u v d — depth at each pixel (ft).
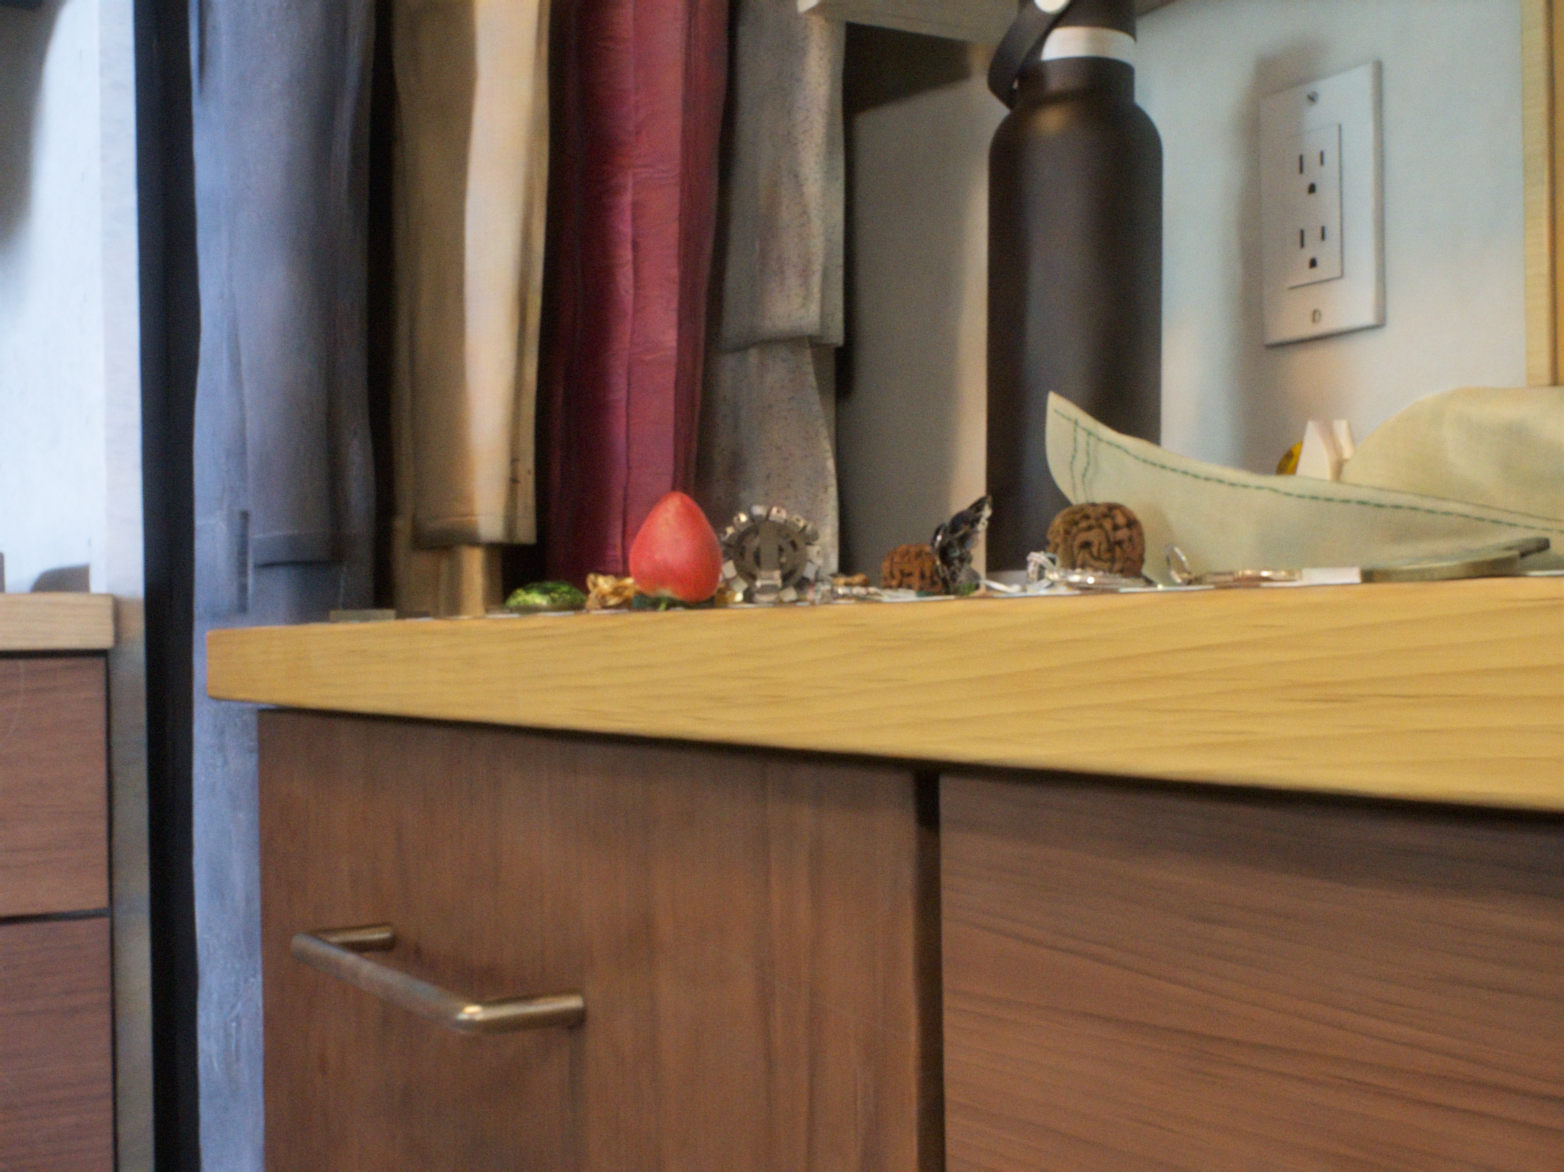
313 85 2.918
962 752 1.192
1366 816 1.011
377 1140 2.356
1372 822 1.006
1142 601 1.049
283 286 2.955
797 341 3.560
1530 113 2.558
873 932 1.402
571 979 1.858
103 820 3.272
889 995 1.385
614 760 1.768
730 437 3.684
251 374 3.047
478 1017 1.788
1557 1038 0.911
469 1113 2.093
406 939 2.256
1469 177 2.698
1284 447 3.008
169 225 3.624
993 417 2.742
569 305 3.485
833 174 3.540
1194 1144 1.125
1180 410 3.208
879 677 1.269
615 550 3.324
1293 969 1.056
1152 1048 1.155
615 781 1.767
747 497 3.673
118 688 3.345
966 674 1.186
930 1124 1.364
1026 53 2.725
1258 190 3.047
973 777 1.308
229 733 3.154
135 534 3.360
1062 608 1.106
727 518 3.678
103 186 3.336
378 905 2.339
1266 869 1.072
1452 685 0.869
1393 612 0.897
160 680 3.695
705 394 3.696
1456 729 0.867
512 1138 1.990
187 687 3.546
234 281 3.163
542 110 3.129
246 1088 3.266
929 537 3.835
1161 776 1.041
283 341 2.958
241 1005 3.305
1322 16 2.926
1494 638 0.849
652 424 3.281
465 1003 1.798
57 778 3.236
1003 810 1.277
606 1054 1.793
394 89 3.441
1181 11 3.191
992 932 1.290
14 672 3.204
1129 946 1.171
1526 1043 0.926
